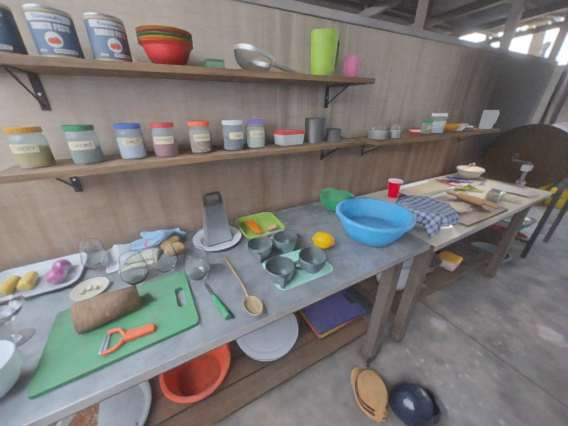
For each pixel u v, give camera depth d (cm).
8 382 47.4
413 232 114.8
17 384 50.0
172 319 63.8
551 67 230.4
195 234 108.2
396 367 131.5
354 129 138.8
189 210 109.3
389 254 93.1
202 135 85.7
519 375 127.4
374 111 141.0
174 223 108.2
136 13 75.5
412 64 141.1
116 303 62.0
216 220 95.7
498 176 219.8
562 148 181.4
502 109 215.5
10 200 78.2
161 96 87.2
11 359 47.7
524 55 196.5
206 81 92.4
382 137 128.2
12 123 71.7
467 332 151.6
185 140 96.9
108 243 97.9
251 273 82.9
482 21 358.2
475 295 181.0
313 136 109.3
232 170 111.9
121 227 98.0
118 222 96.7
